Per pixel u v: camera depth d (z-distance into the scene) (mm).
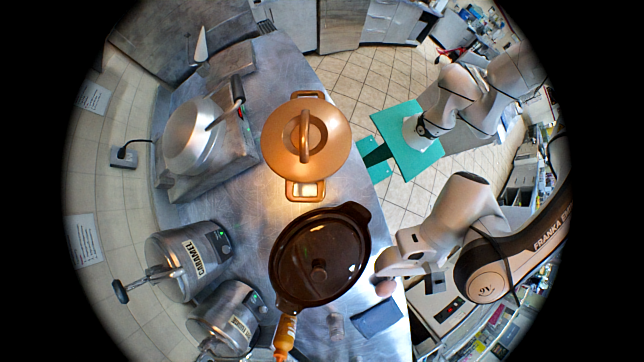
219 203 379
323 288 258
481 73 390
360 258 267
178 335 125
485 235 81
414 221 1259
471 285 69
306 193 379
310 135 268
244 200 379
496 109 124
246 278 369
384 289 315
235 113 290
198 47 222
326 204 378
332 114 261
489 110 144
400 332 350
